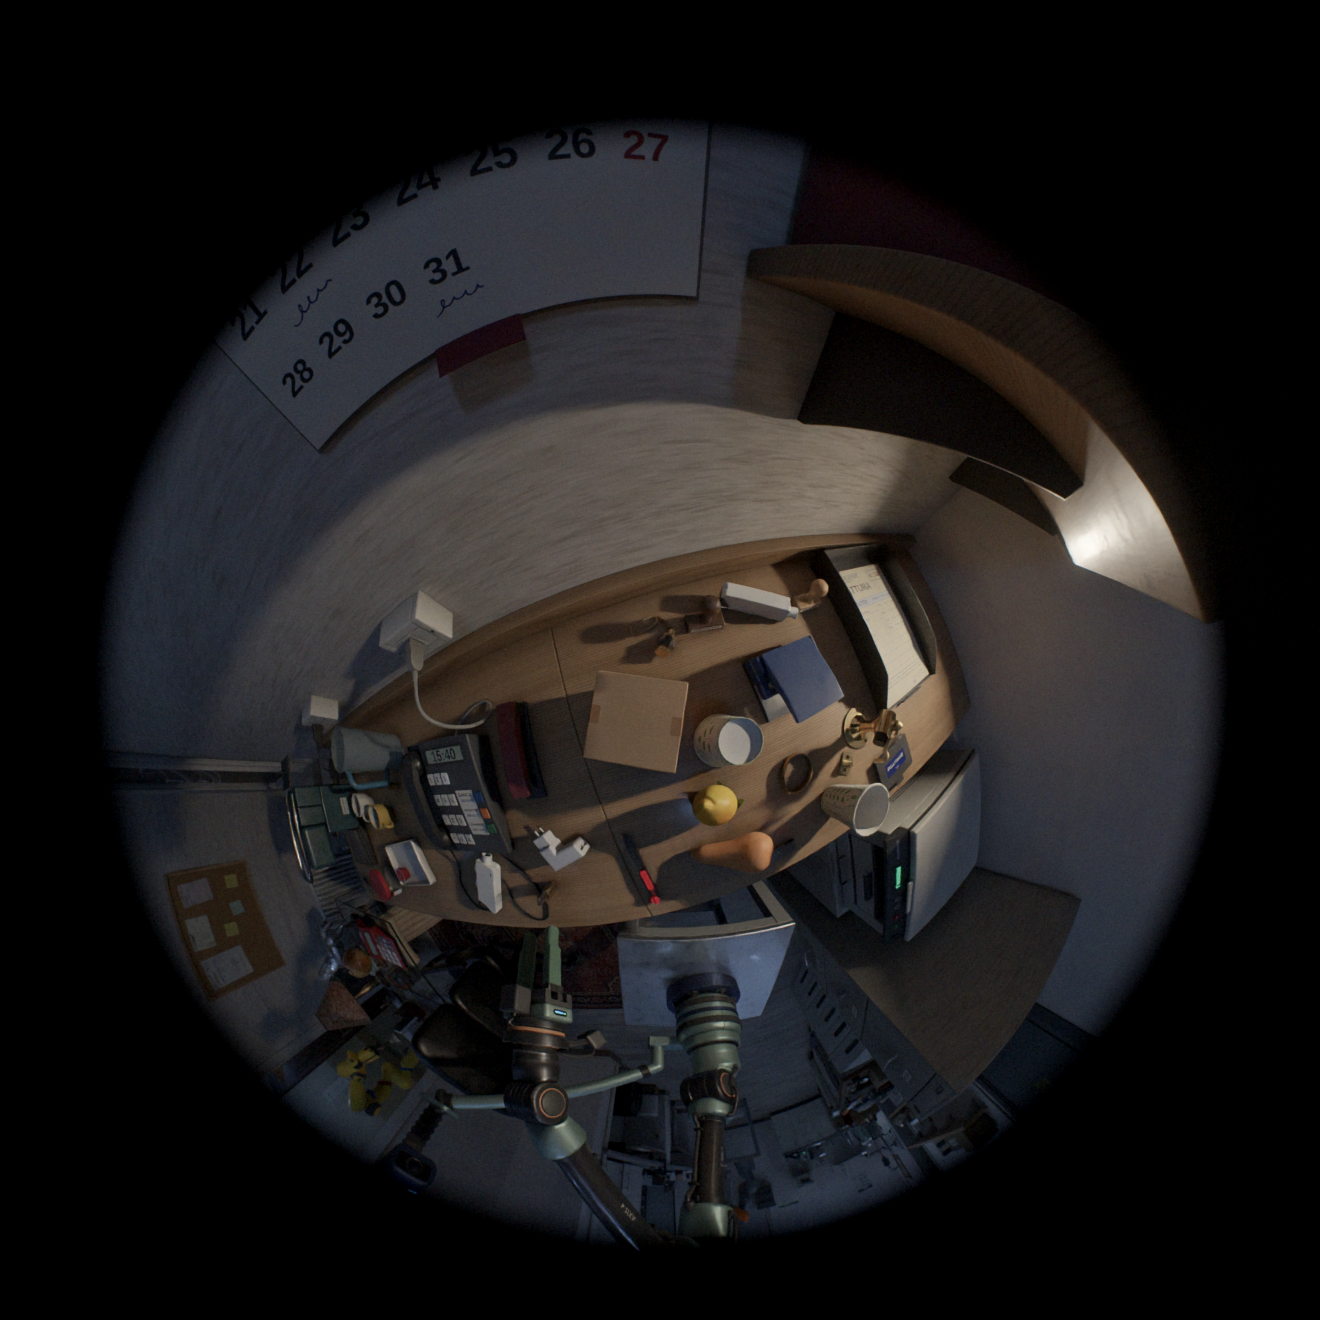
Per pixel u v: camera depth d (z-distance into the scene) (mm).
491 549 243
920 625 404
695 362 99
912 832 319
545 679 408
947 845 289
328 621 144
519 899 325
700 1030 176
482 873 308
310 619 115
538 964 922
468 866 333
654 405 142
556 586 371
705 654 417
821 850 659
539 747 386
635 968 344
